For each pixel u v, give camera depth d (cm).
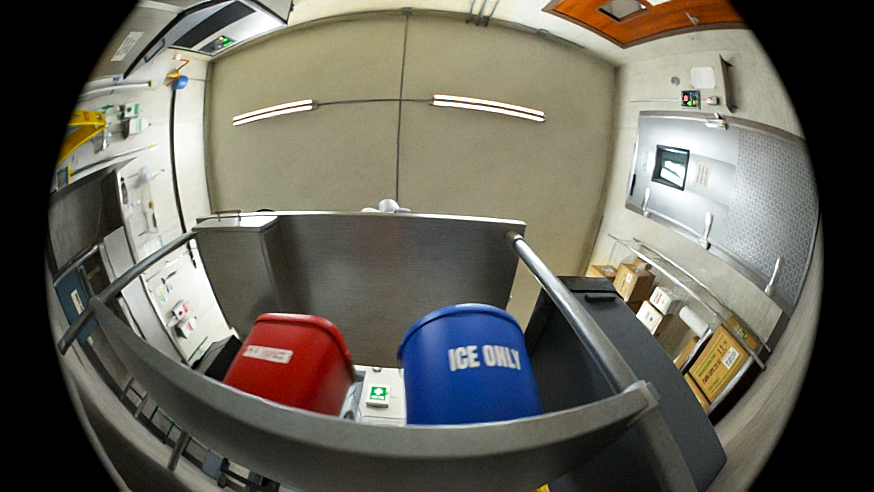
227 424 16.1
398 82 186.5
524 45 166.2
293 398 25.2
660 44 76.3
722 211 75.1
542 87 187.4
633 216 187.0
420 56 174.6
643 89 135.2
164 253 46.2
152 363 13.7
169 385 14.4
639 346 39.5
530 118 199.5
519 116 199.0
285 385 26.0
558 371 54.3
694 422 17.7
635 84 143.6
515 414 25.0
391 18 151.9
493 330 37.9
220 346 52.1
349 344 95.8
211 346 59.7
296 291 82.9
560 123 204.4
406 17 152.3
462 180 233.2
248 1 40.5
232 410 14.9
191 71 107.3
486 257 78.6
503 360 32.7
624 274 164.3
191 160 163.0
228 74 151.6
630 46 106.7
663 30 57.2
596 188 236.2
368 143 212.8
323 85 181.1
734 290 67.1
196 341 183.1
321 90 183.3
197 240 60.2
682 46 57.0
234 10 41.2
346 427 17.2
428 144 216.1
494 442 16.8
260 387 24.5
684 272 118.2
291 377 27.4
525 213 250.3
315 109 189.6
